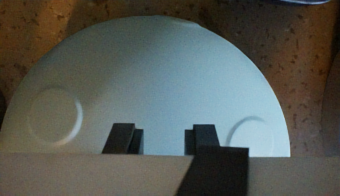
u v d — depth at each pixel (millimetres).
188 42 186
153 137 177
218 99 182
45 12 262
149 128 177
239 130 182
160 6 265
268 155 187
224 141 181
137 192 68
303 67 273
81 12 263
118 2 264
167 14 266
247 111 184
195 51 184
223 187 63
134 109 177
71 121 178
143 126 177
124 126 153
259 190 69
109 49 182
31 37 262
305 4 212
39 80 185
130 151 136
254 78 190
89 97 178
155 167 78
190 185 63
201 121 179
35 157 82
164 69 180
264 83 194
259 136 185
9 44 262
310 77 273
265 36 270
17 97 189
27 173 75
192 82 181
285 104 274
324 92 247
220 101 182
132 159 82
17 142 184
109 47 183
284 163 80
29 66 264
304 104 274
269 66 271
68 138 178
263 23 269
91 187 70
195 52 184
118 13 264
